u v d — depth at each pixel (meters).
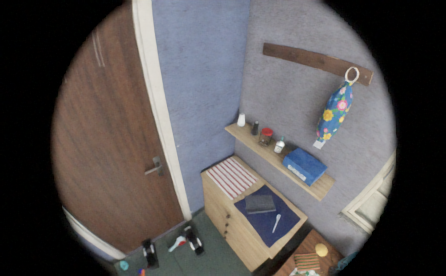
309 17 0.612
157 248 1.514
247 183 1.286
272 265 1.432
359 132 0.640
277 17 0.732
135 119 0.813
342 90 0.580
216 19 0.759
